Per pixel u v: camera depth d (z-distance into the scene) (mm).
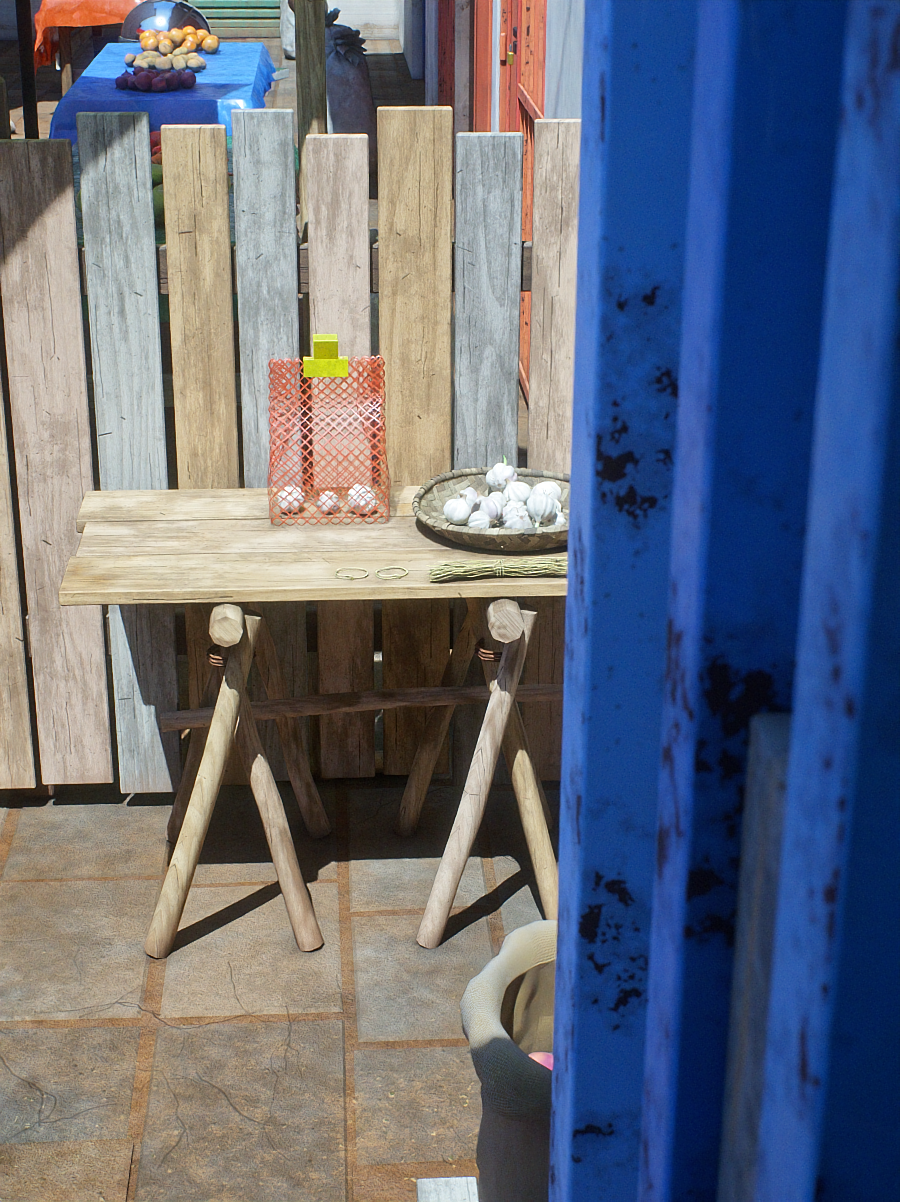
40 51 11138
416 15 12601
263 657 3371
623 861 1098
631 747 1071
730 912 746
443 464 3369
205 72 7999
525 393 5916
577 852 1100
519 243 3232
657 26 927
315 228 3201
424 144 3161
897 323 455
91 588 2879
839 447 498
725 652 705
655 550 1028
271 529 3115
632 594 1037
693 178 689
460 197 3197
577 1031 1140
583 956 1120
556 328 3290
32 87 3481
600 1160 1176
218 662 2969
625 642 1047
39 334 3239
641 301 977
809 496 684
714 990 759
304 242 3332
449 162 3174
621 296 975
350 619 3468
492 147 3169
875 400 465
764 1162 604
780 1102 580
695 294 689
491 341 3292
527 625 2940
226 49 8715
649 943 1120
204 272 3217
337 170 3168
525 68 5820
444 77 9721
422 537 3085
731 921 748
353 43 9337
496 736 3019
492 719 3008
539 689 3320
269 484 3106
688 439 708
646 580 1034
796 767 552
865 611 484
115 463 3332
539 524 3132
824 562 516
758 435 674
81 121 3113
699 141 676
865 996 525
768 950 688
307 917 3140
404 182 3182
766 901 690
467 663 3339
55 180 3146
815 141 637
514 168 3184
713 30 648
